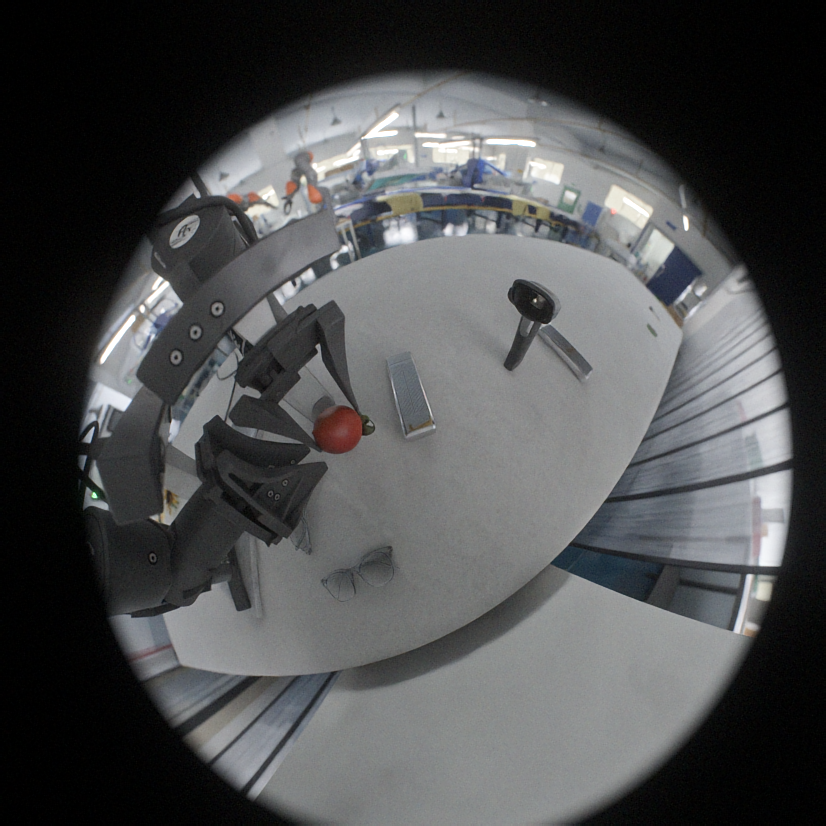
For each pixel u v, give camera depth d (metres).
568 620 0.166
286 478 0.129
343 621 0.218
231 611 0.197
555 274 0.437
